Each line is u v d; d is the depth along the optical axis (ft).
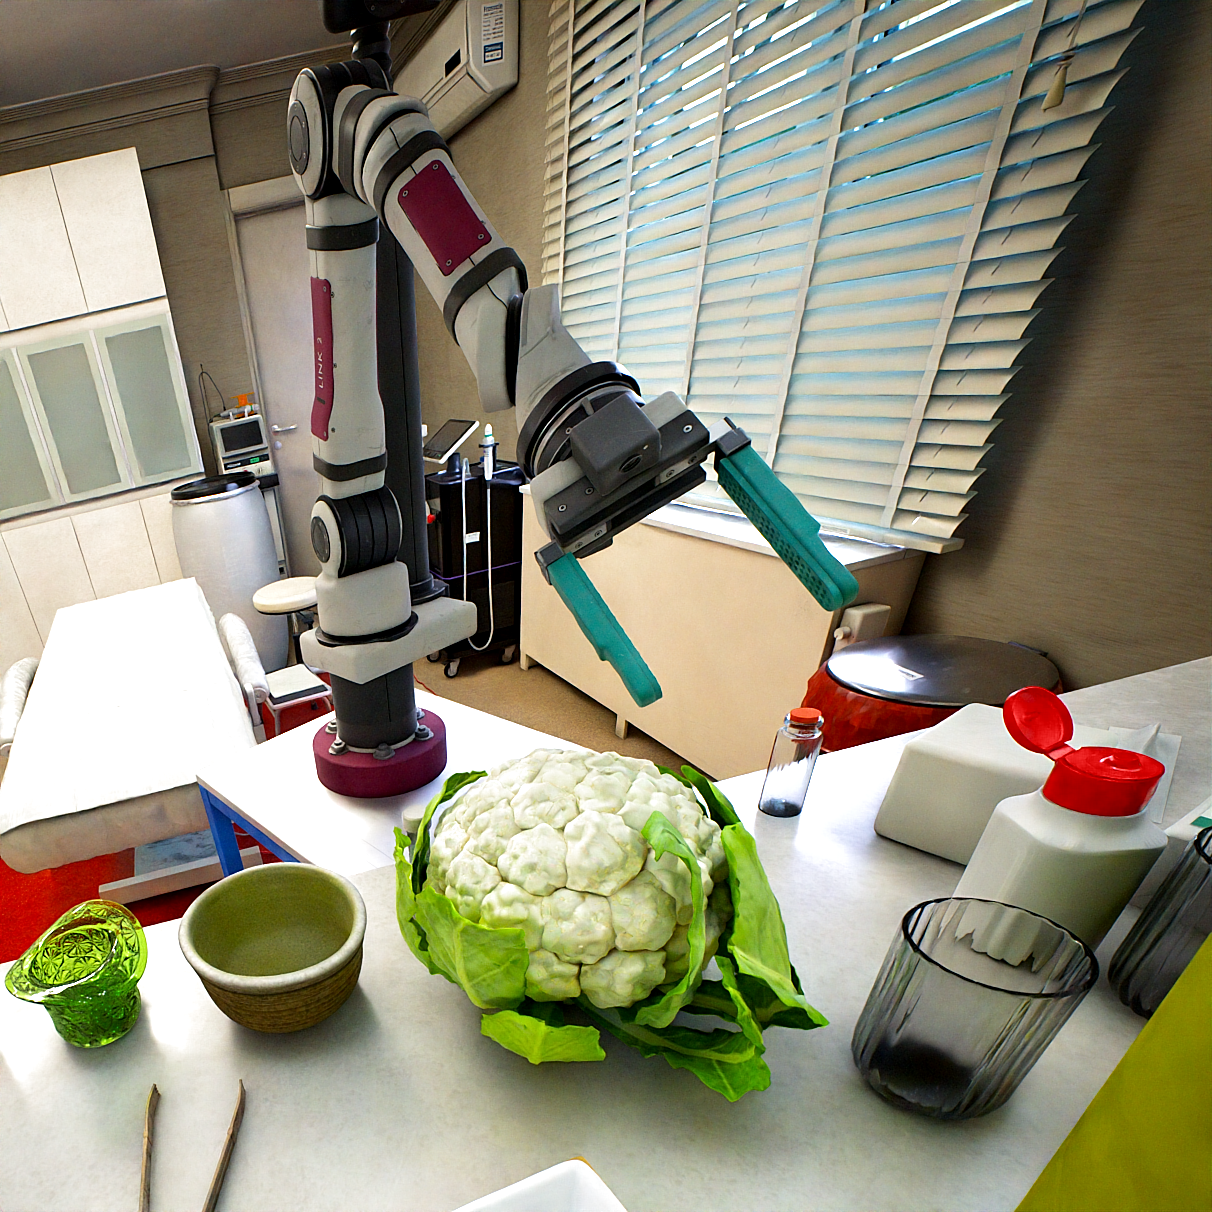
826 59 4.752
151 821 4.962
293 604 10.171
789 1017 1.205
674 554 6.828
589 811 1.180
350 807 2.760
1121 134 3.695
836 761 2.020
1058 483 4.313
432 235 1.490
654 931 1.136
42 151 10.943
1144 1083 0.670
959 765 1.525
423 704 3.391
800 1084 1.267
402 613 2.511
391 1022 1.555
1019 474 4.495
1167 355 3.730
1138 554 4.036
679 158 6.152
